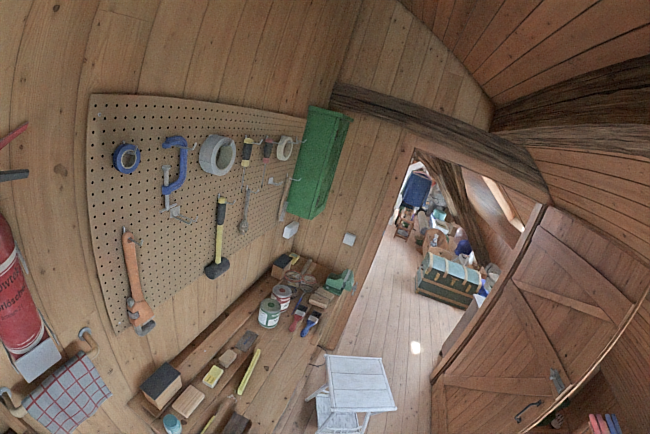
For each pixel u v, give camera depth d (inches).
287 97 42.10
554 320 38.01
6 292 6.22
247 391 33.84
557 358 31.76
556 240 45.72
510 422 34.77
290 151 46.89
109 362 20.37
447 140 57.65
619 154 19.62
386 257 174.90
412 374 85.56
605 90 14.38
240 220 41.45
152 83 17.33
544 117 28.34
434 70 54.64
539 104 30.17
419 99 58.02
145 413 23.56
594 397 54.57
